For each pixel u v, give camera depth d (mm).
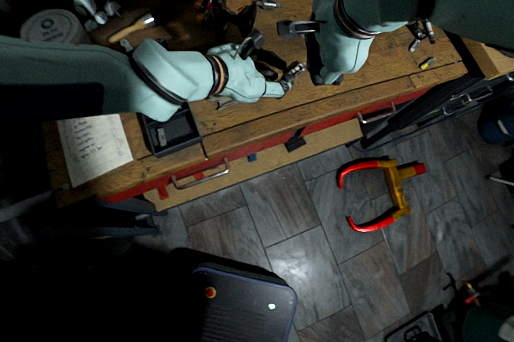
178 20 585
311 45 355
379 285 1308
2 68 156
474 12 91
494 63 608
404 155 1506
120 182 484
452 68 646
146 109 264
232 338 952
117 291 1176
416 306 1295
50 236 444
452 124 1611
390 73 610
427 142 1549
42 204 494
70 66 189
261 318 982
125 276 1199
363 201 1410
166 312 1179
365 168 1420
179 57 282
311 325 1229
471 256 1397
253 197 1358
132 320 1150
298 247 1319
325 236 1345
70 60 189
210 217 1313
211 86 326
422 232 1402
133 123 514
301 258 1308
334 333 1227
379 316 1266
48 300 1008
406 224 1404
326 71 333
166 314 1177
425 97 916
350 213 1387
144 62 244
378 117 715
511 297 1359
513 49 96
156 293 1197
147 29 572
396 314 1275
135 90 239
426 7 136
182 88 269
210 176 629
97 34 558
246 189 1364
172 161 504
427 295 1315
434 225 1420
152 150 476
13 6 501
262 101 552
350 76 592
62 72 185
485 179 1541
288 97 561
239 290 1002
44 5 522
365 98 582
